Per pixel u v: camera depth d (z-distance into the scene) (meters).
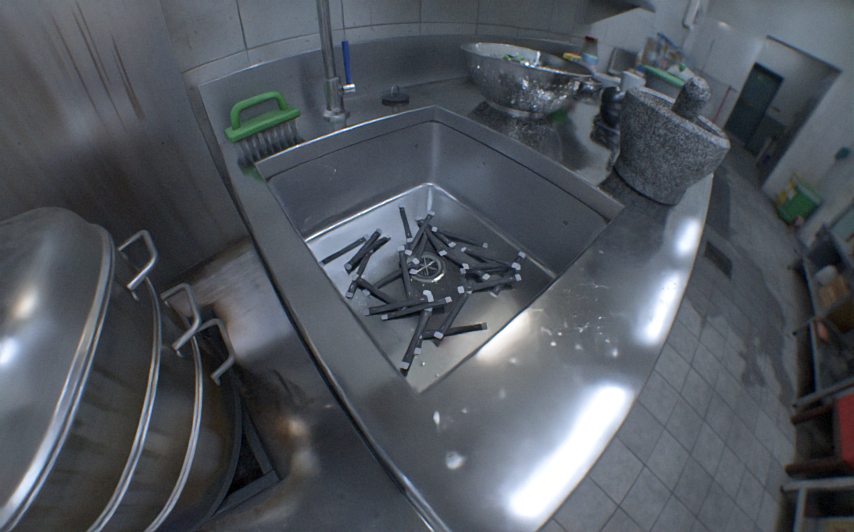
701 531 0.507
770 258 1.490
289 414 0.368
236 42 0.348
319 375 0.410
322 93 0.506
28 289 0.085
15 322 0.071
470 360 0.198
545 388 0.183
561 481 0.141
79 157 0.254
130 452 0.137
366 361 0.197
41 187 0.218
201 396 0.251
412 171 0.606
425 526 0.280
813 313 1.076
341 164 0.483
